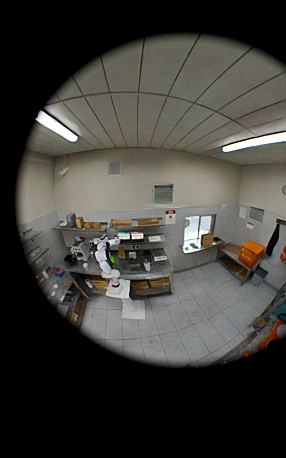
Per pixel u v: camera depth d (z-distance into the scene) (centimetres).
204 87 35.4
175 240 212.8
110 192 148.8
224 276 209.9
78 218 114.9
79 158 109.6
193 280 204.2
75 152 101.9
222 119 70.2
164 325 81.8
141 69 19.5
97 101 31.2
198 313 110.6
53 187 88.1
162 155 174.3
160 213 191.1
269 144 91.4
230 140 114.1
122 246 161.4
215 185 229.2
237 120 66.0
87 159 118.2
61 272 54.0
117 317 73.1
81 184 120.9
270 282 138.8
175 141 137.2
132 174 160.0
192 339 57.7
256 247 177.1
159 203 187.5
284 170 140.6
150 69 20.6
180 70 23.4
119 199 157.4
